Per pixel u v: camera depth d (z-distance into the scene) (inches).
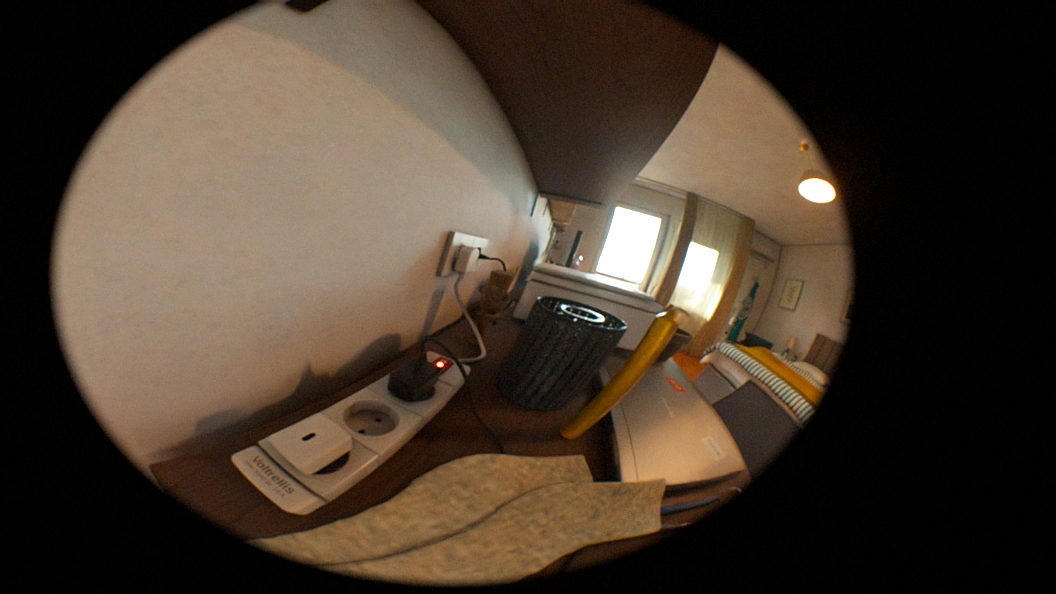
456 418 6.98
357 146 5.12
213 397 3.25
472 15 2.30
